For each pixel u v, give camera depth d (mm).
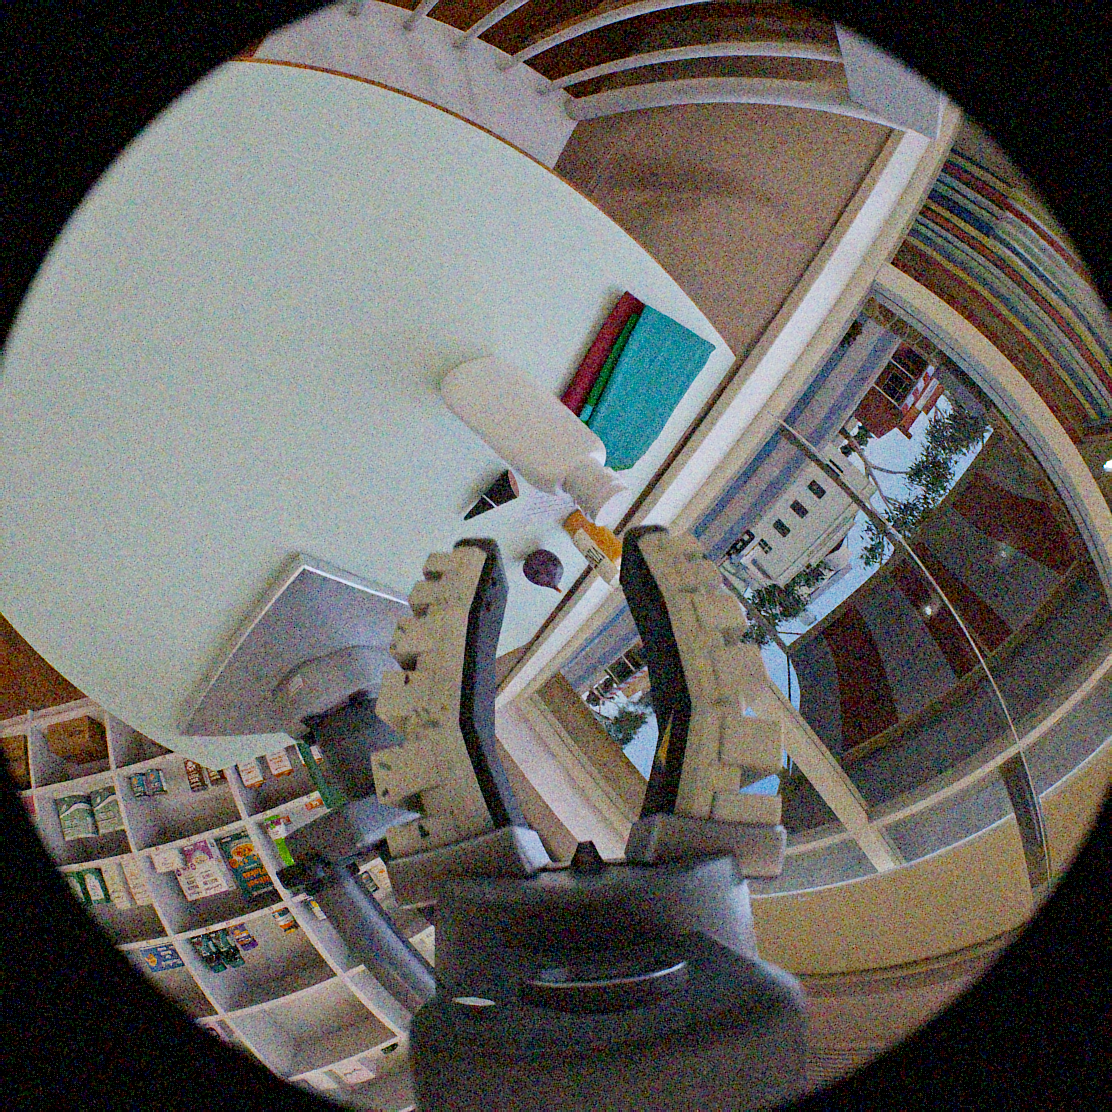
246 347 89
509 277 149
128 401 54
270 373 107
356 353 132
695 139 284
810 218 248
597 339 219
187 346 66
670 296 227
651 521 593
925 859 250
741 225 323
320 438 153
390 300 122
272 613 192
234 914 350
